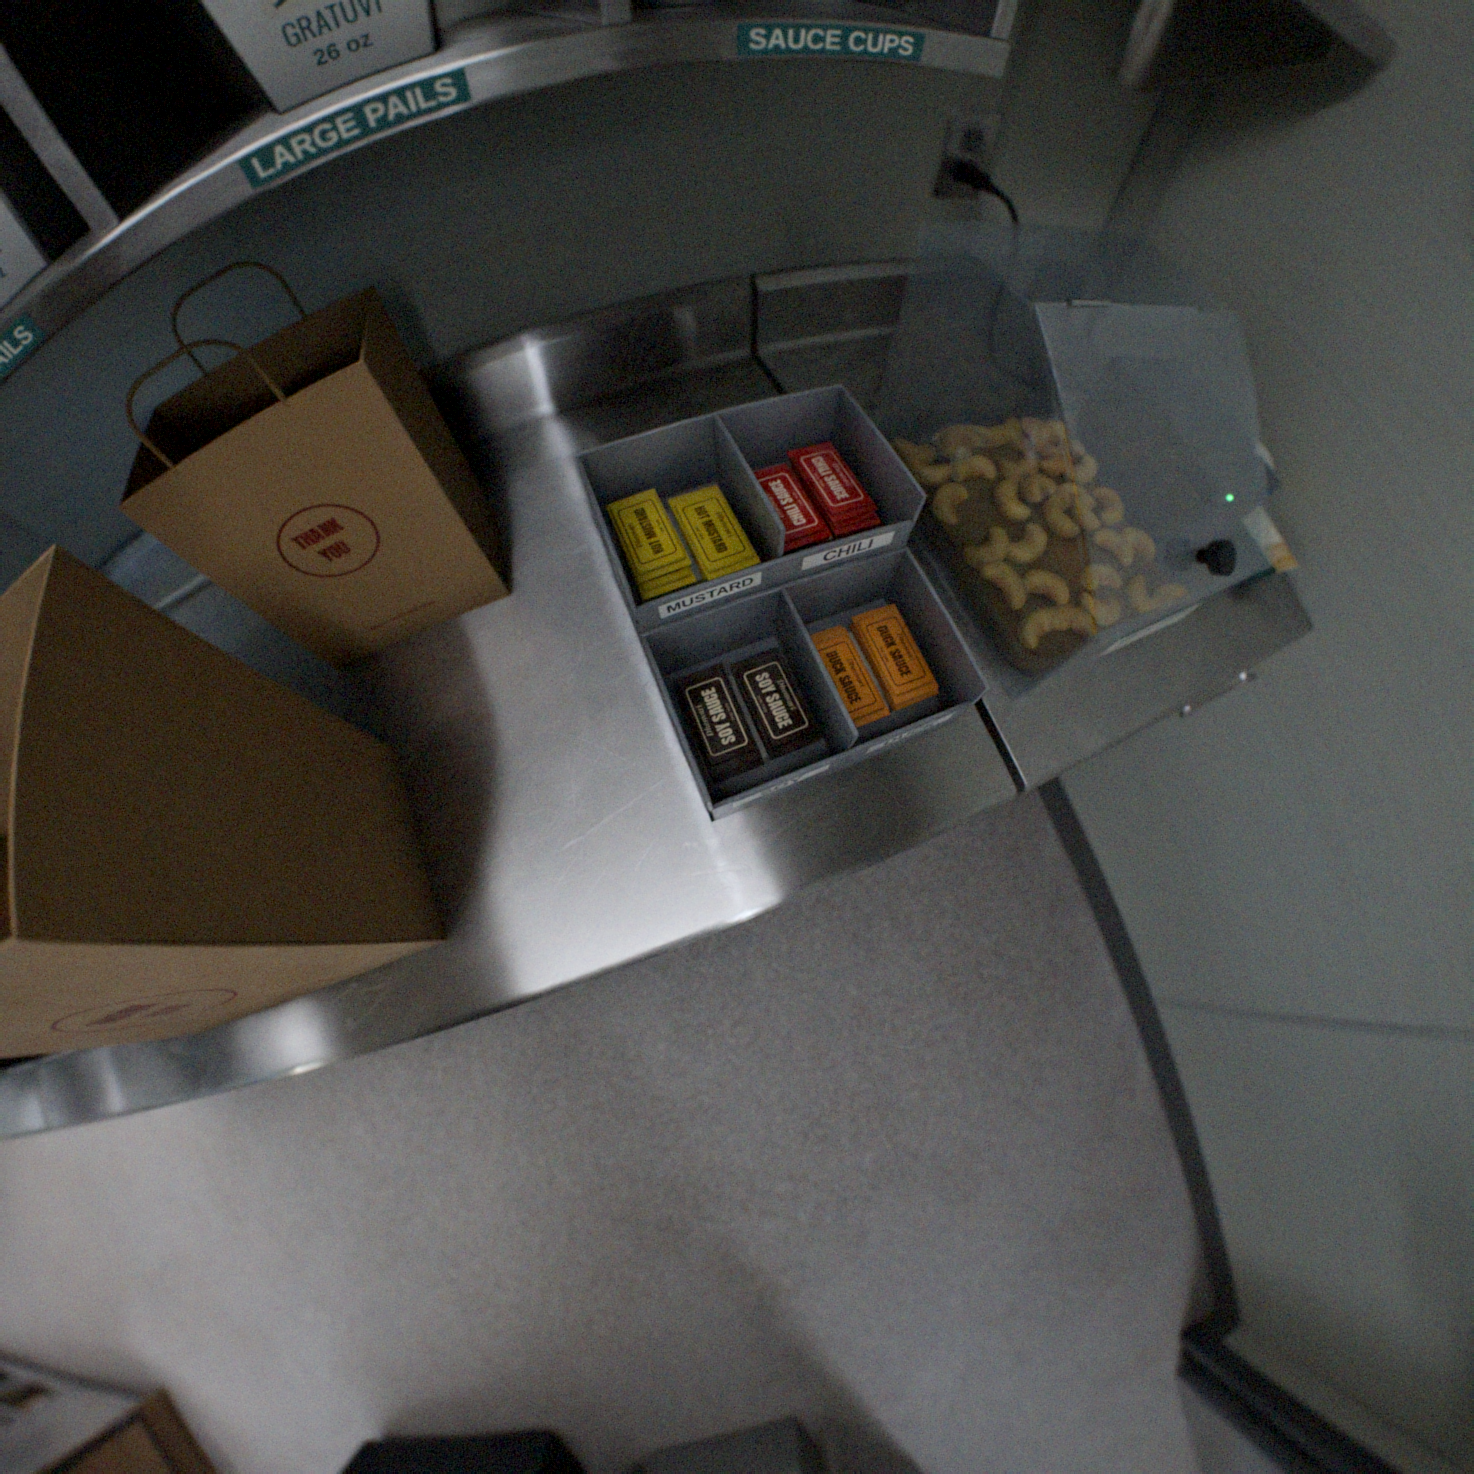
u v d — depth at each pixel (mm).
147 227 86
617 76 265
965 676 409
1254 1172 803
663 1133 1130
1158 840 973
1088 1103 1141
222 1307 855
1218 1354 762
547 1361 928
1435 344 234
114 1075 342
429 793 439
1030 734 462
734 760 419
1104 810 1120
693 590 370
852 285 535
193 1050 362
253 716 264
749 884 425
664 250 450
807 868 429
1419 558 354
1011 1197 1078
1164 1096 1118
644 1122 1136
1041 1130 1126
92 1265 796
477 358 468
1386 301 258
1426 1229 366
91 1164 928
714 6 124
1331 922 597
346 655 460
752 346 598
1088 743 461
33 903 100
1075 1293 983
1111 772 1059
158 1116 1025
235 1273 905
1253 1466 469
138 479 227
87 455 305
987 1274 1016
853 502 413
